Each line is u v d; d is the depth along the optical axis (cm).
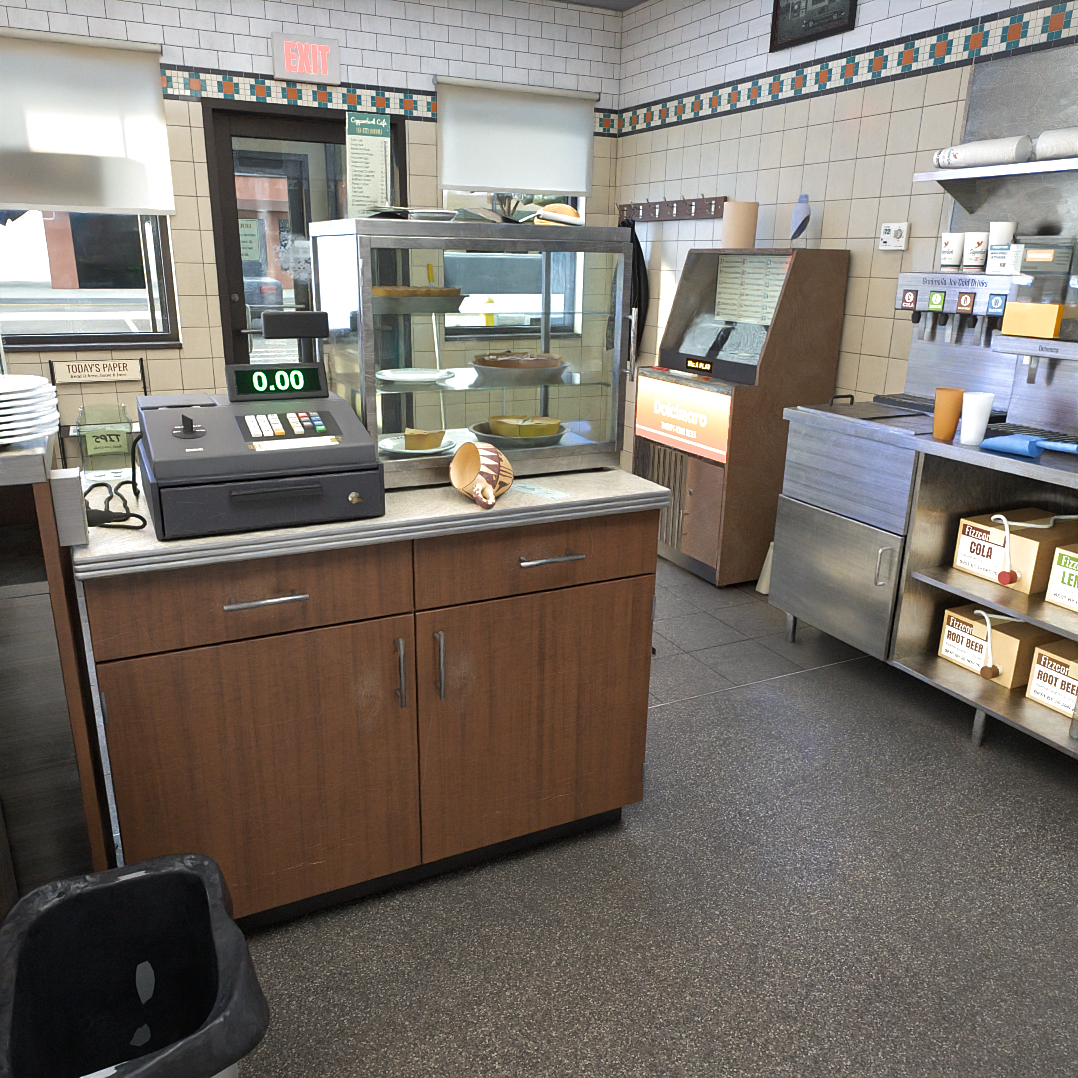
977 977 183.7
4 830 150.0
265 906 183.7
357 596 173.4
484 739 196.4
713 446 382.7
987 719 268.7
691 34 450.9
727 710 290.4
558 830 224.2
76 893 130.5
